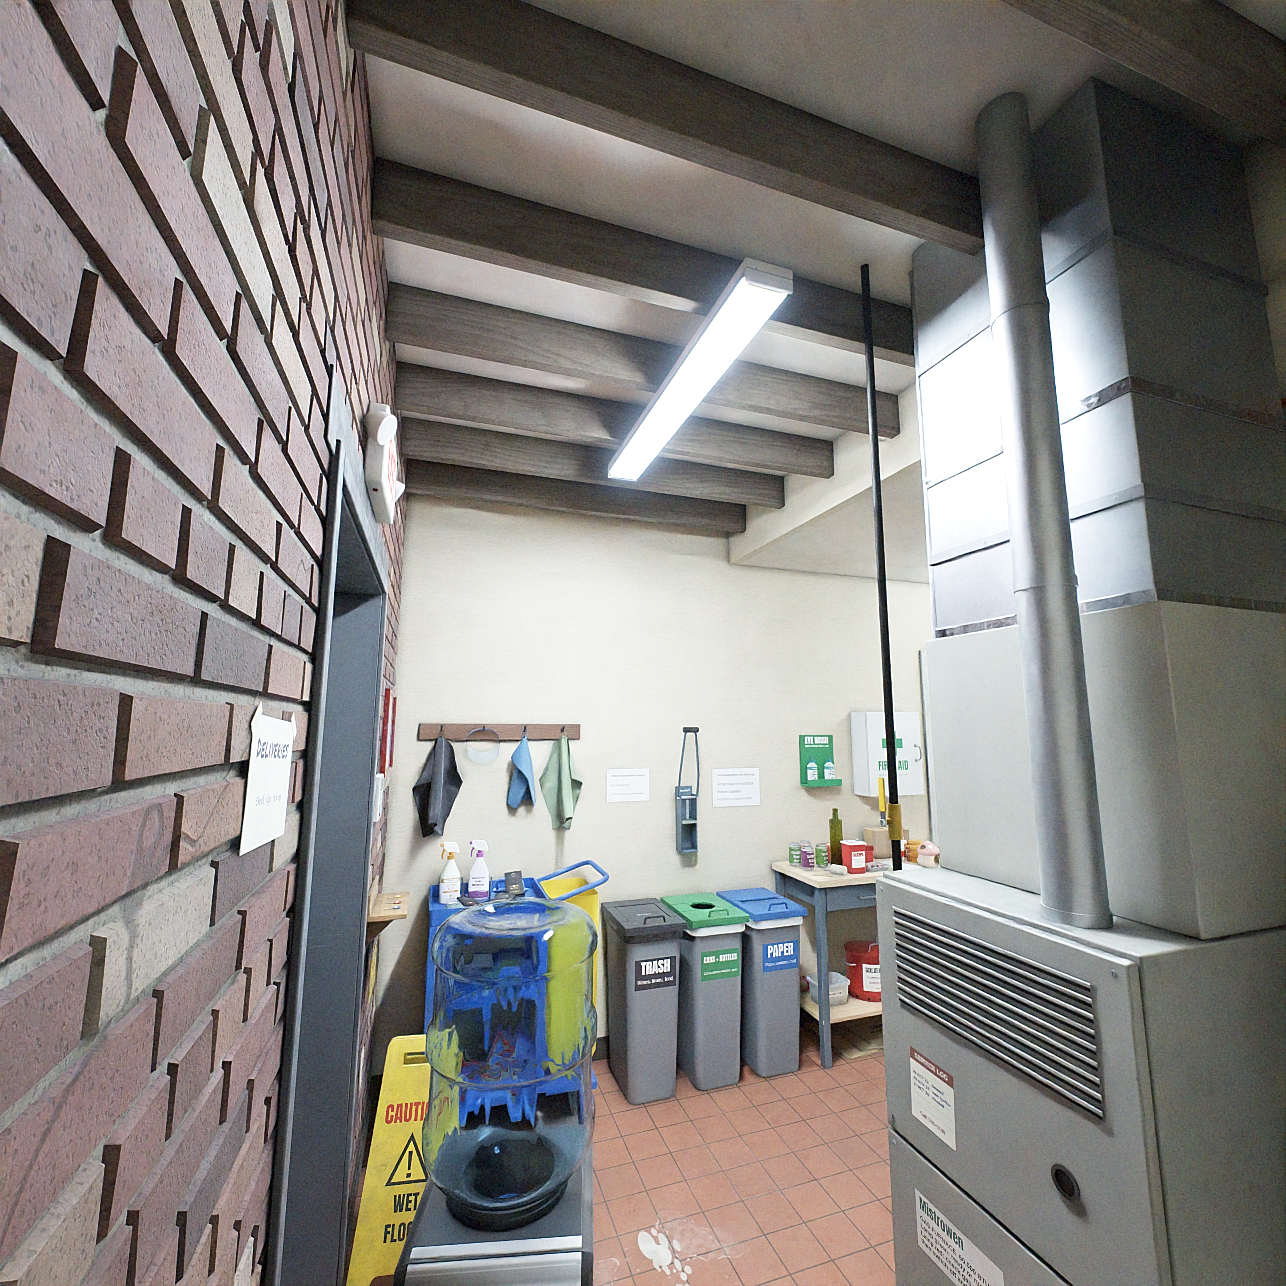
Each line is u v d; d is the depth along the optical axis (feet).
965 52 3.759
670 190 4.732
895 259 5.423
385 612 6.614
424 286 5.773
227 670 1.902
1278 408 4.082
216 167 1.614
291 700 2.844
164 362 1.432
